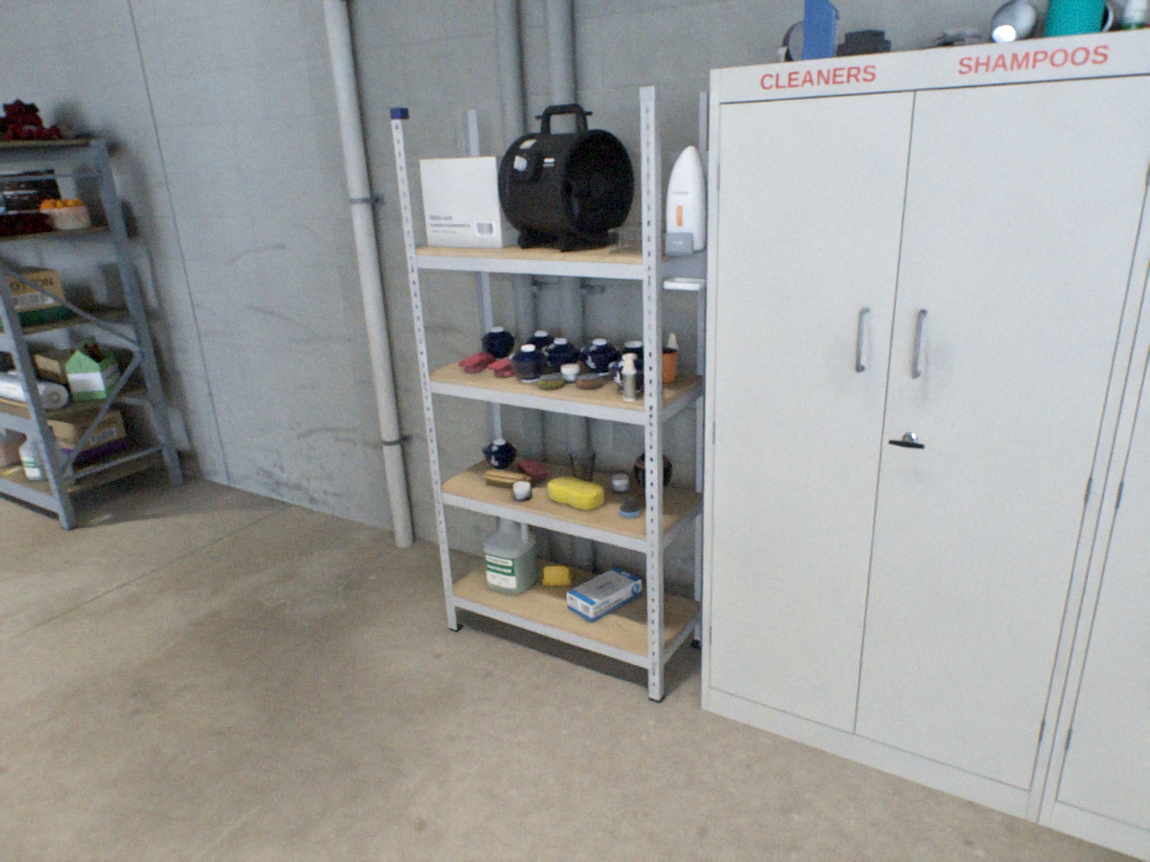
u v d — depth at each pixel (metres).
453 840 2.049
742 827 2.048
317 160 3.241
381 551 3.554
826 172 1.797
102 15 3.668
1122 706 1.821
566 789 2.195
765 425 2.069
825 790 2.151
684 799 2.143
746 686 2.363
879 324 1.840
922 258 1.748
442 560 2.845
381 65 2.924
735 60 2.265
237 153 3.480
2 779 2.324
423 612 3.069
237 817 2.152
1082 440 1.695
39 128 3.690
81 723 2.543
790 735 2.335
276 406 3.902
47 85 4.071
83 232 3.820
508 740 2.386
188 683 2.714
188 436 4.409
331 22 2.858
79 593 3.320
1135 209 1.525
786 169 1.841
